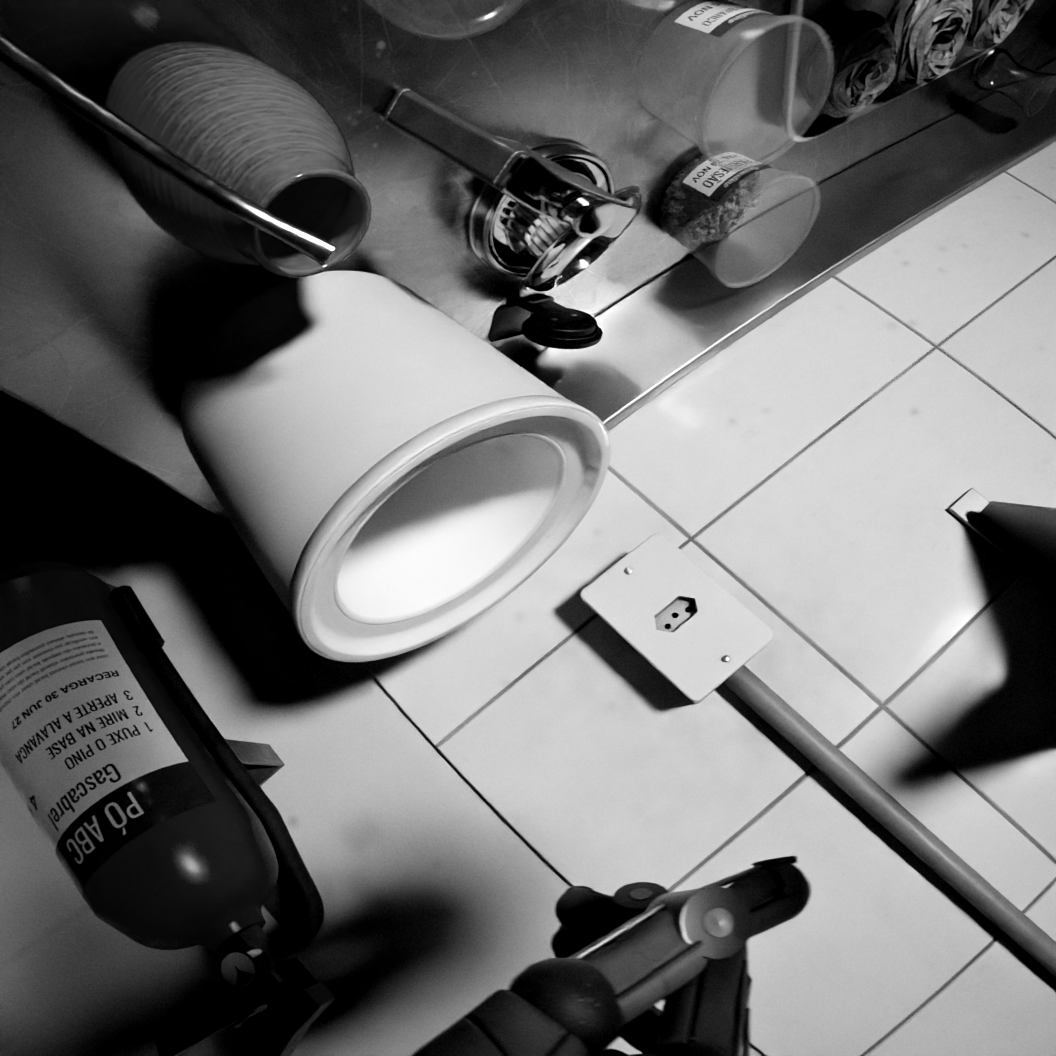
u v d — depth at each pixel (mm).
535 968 145
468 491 457
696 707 532
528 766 522
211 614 569
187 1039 375
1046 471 581
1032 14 616
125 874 361
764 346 619
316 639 337
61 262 258
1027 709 525
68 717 394
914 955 476
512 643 548
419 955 489
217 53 217
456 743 528
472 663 545
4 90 212
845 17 442
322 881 505
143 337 314
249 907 413
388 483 285
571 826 509
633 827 508
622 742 526
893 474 581
